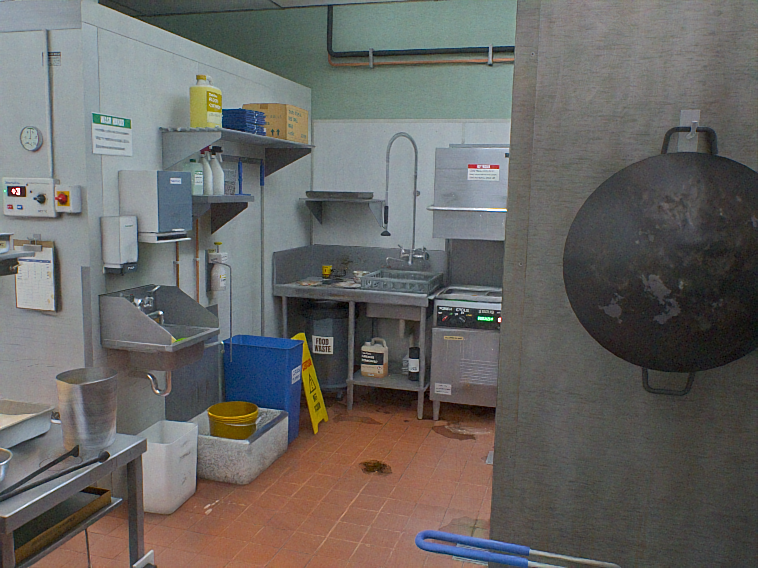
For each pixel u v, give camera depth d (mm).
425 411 4862
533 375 1288
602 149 1201
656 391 1220
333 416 4704
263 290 4532
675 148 1168
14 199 3029
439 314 4528
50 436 1793
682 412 1220
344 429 4455
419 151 5142
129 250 3101
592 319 1203
